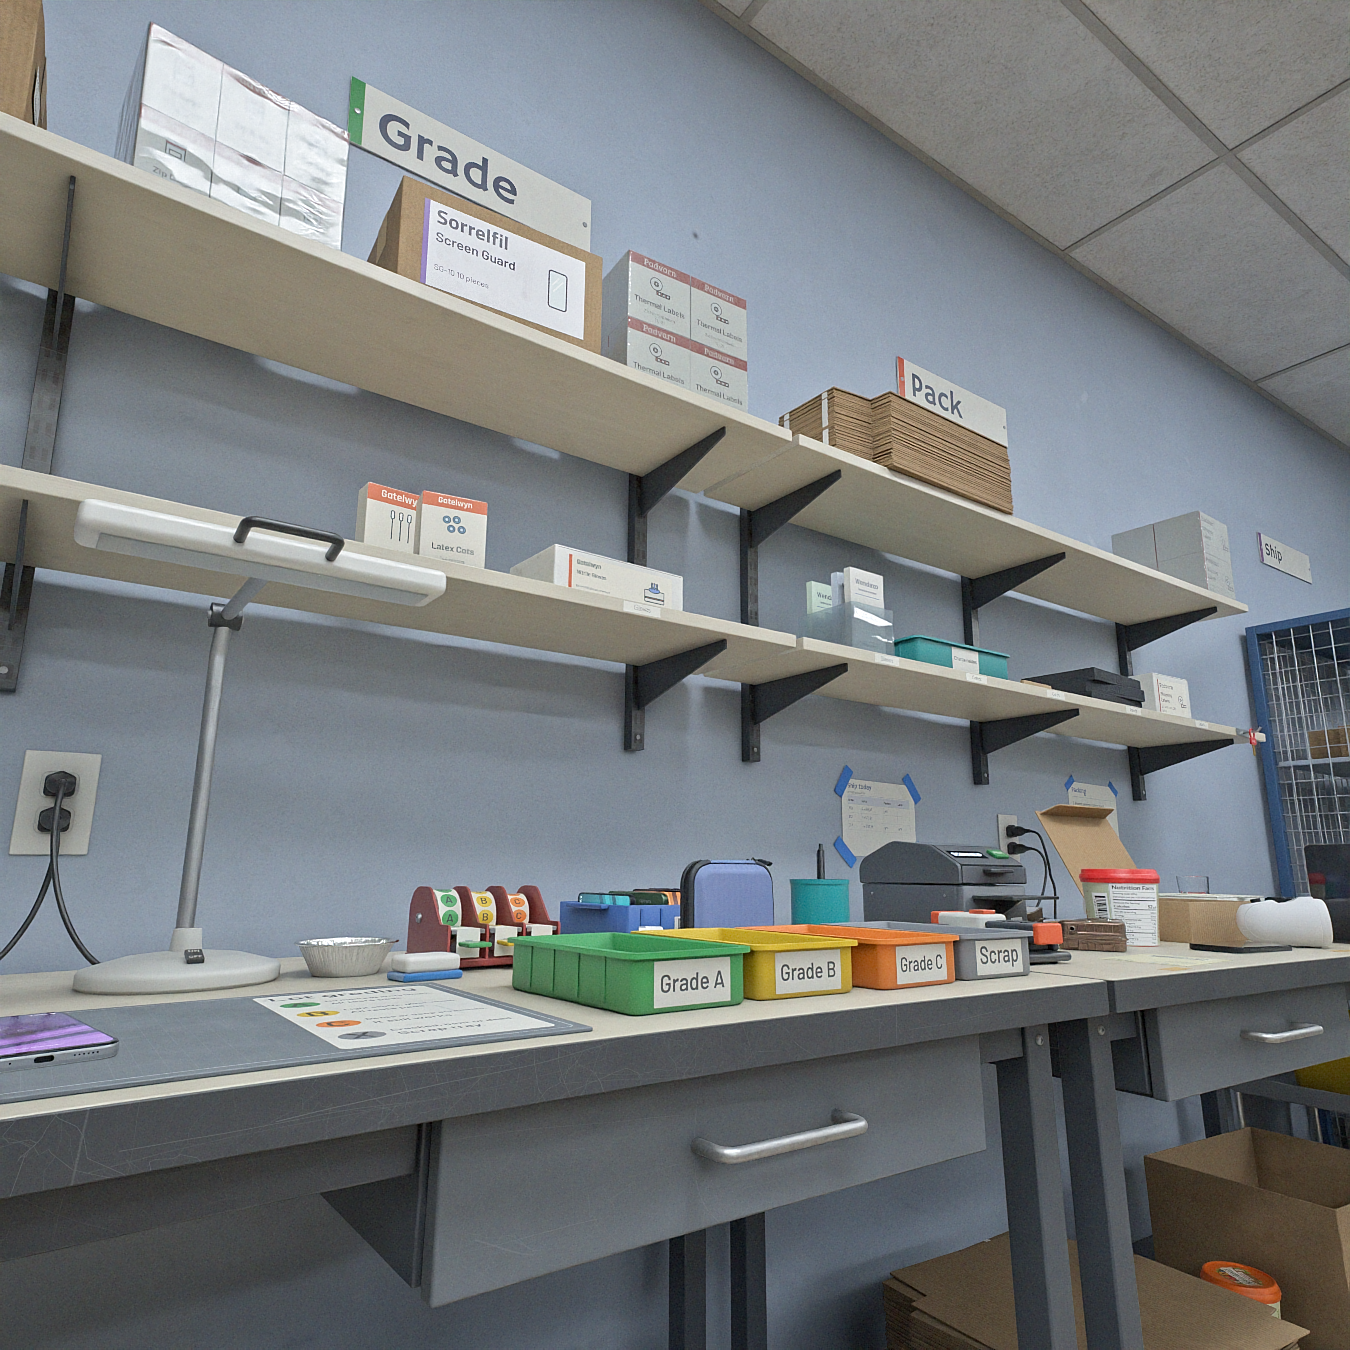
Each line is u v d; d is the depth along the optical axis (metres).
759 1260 1.373
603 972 0.697
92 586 1.081
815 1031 0.689
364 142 1.384
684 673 1.391
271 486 1.221
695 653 1.374
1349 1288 1.517
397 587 0.804
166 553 0.723
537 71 1.614
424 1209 0.549
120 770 1.067
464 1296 0.536
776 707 1.590
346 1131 0.485
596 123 1.677
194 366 1.190
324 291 1.080
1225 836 2.688
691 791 1.554
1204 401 3.120
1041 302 2.564
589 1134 0.598
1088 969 1.033
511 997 0.764
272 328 1.155
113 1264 0.994
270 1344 1.066
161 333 1.173
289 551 0.748
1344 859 1.525
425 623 1.248
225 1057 0.511
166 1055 0.518
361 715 1.241
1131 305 2.891
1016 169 2.349
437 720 1.304
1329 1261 1.540
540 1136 0.578
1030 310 2.521
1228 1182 1.671
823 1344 1.528
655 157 1.753
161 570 1.036
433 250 1.141
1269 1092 2.279
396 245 1.129
